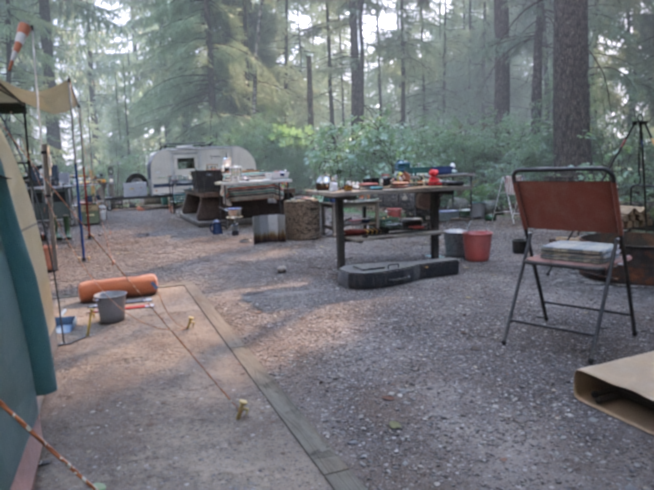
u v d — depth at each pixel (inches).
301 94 1140.60
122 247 287.67
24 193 114.81
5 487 52.29
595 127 529.82
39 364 71.15
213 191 382.82
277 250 257.81
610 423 77.43
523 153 479.74
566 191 106.48
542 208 112.40
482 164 511.76
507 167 491.90
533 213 114.66
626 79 557.54
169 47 878.67
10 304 65.71
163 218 461.88
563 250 112.20
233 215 316.13
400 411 84.79
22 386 65.34
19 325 67.93
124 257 252.76
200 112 970.64
